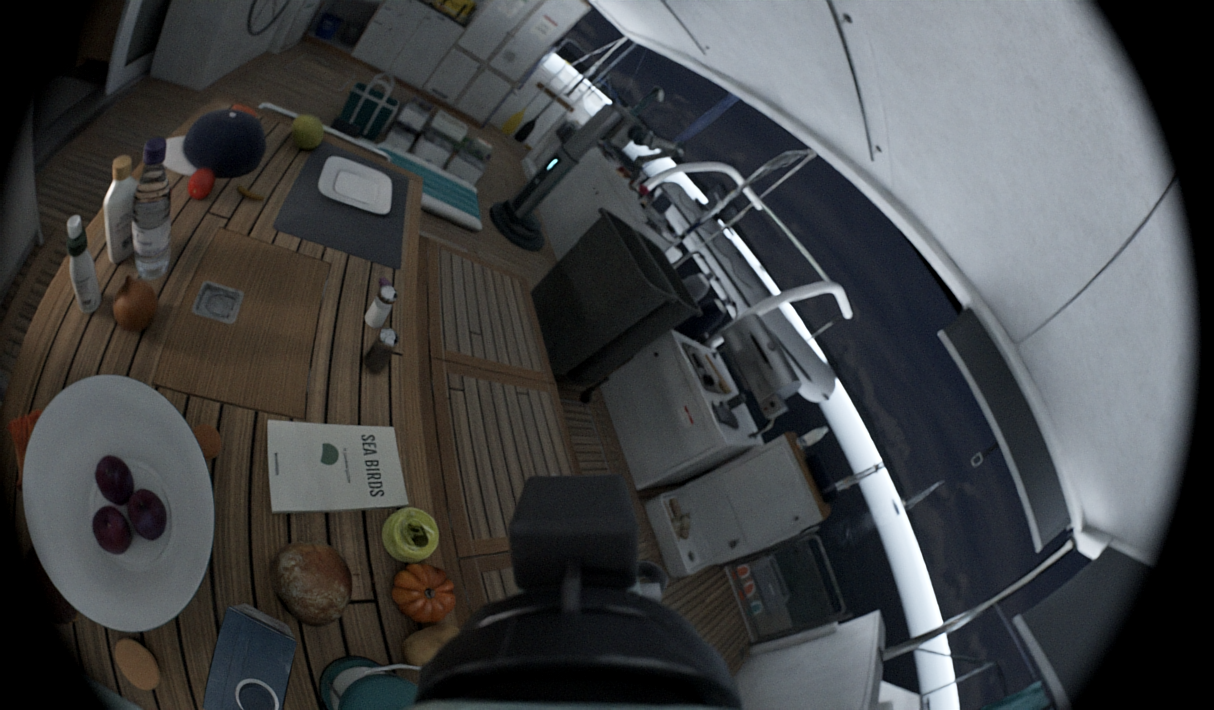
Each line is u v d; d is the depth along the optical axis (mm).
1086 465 423
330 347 491
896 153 1101
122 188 172
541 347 1433
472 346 1163
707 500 2062
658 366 2141
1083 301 368
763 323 2008
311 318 487
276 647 127
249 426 331
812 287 2524
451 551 710
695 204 4058
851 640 1226
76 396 102
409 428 524
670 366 2085
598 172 2969
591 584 72
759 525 1800
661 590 101
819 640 1442
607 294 1527
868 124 1081
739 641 1743
